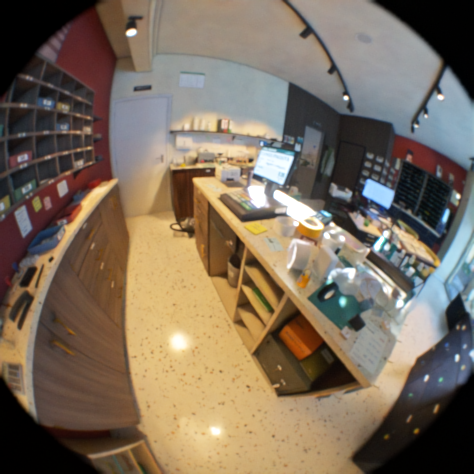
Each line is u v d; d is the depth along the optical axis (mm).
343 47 555
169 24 463
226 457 253
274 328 664
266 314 678
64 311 330
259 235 653
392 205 2819
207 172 2207
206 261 1423
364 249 615
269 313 683
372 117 2206
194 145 2366
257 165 923
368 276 475
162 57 1161
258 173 914
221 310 1293
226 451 299
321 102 2678
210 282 1552
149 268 1589
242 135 2414
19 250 234
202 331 1101
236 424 496
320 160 3758
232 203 829
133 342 884
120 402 340
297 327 567
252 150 2865
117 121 1536
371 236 1317
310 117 2853
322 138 3425
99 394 252
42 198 442
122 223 1573
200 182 1286
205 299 1372
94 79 599
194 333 1075
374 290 411
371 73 754
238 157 2686
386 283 437
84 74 389
